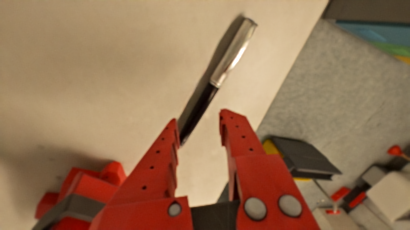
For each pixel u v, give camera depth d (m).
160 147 0.085
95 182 0.151
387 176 1.905
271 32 0.151
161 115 0.173
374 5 0.795
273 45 0.158
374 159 2.076
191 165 0.220
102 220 0.050
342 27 0.989
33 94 0.139
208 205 0.056
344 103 1.470
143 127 0.176
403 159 2.134
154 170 0.073
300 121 1.480
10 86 0.133
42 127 0.155
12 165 0.169
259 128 1.427
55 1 0.113
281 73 0.175
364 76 1.356
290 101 1.341
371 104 1.545
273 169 0.057
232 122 0.099
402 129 1.855
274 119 1.407
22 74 0.130
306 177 1.265
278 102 1.322
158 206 0.053
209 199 0.268
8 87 0.133
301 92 1.315
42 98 0.142
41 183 0.188
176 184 0.086
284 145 1.373
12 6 0.110
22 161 0.169
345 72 1.298
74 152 0.175
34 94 0.139
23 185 0.184
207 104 0.161
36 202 0.201
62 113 0.152
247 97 0.182
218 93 0.172
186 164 0.217
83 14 0.119
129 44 0.134
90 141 0.172
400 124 1.799
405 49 0.943
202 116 0.169
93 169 0.192
